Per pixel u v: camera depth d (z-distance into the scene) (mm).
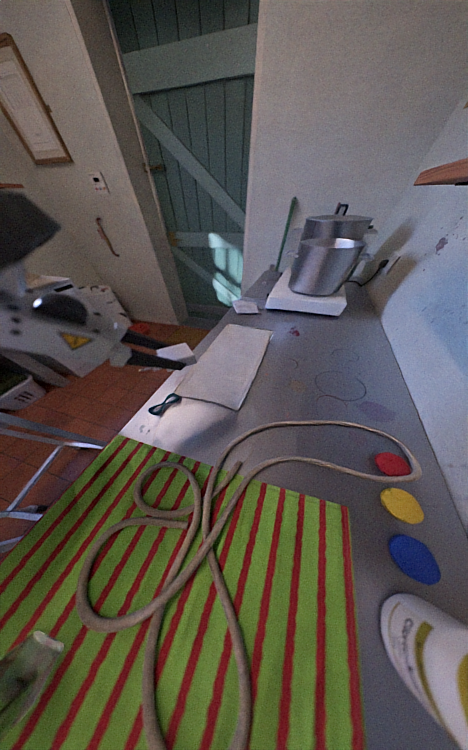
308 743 153
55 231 132
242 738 150
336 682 172
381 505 270
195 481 286
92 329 163
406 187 884
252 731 156
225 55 838
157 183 1319
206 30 811
